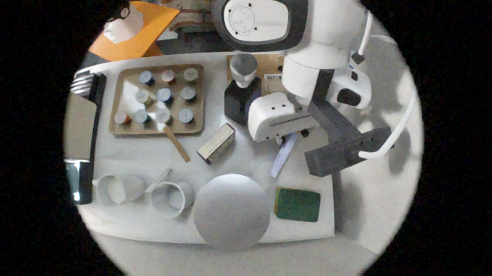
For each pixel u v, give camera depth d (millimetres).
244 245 218
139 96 372
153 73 416
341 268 232
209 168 374
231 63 221
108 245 299
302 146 387
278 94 270
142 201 357
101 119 393
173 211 324
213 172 372
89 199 339
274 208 354
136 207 353
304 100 265
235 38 174
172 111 396
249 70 220
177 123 391
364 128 312
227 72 416
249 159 379
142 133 365
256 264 275
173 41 1453
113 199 306
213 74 420
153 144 383
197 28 1257
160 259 282
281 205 331
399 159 226
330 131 206
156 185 303
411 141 201
